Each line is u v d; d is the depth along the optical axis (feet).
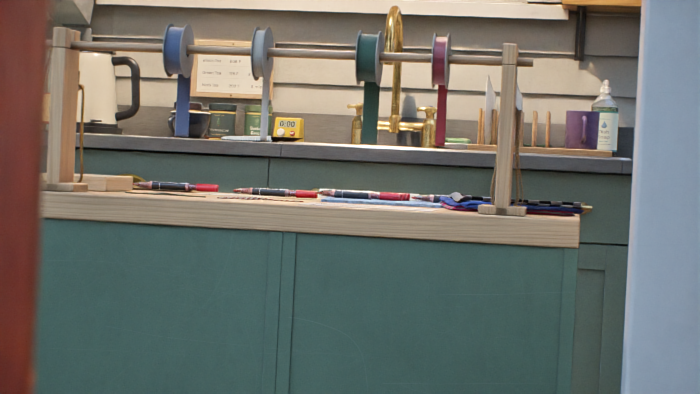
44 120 0.638
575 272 6.071
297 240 6.253
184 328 6.334
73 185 6.440
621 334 10.619
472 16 12.490
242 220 6.275
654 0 5.486
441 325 6.165
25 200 0.632
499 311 6.127
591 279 10.669
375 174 10.875
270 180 10.997
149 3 12.734
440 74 6.203
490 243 6.123
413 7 12.386
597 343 10.669
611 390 10.636
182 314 6.335
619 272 10.615
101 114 12.150
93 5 12.994
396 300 6.192
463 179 10.777
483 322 6.138
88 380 6.403
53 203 6.402
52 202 6.403
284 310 6.259
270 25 12.745
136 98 12.251
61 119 6.444
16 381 0.634
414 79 12.554
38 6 0.632
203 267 6.317
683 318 5.487
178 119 6.571
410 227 6.166
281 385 6.266
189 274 6.327
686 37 5.470
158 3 12.722
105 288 6.385
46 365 6.431
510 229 6.102
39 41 0.633
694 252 5.477
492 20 12.463
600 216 10.630
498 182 6.156
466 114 12.494
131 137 11.064
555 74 12.380
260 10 12.768
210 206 6.295
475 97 12.493
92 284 6.394
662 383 5.502
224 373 6.310
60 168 6.458
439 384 6.170
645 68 5.497
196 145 10.988
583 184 10.645
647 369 5.509
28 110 0.631
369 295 6.209
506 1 12.732
